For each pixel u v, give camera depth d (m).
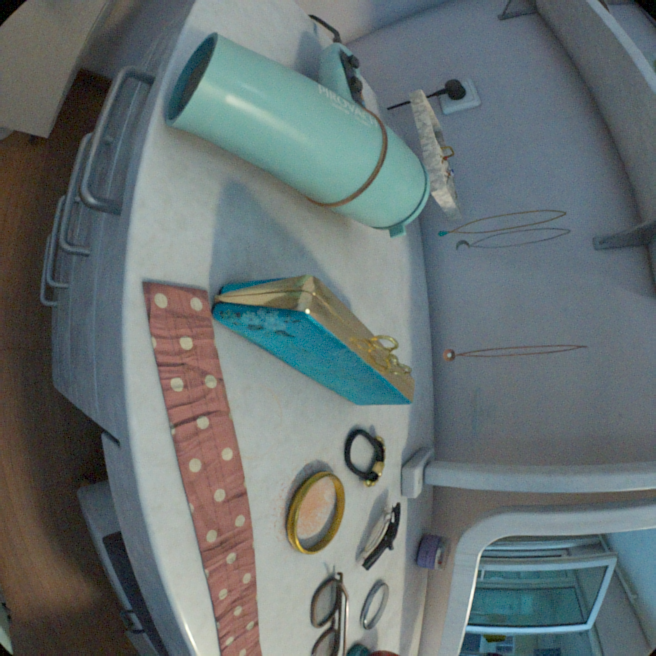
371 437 0.281
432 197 0.518
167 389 0.127
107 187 0.226
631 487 0.213
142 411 0.117
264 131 0.131
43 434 0.520
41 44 0.209
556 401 0.395
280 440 0.189
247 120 0.123
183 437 0.131
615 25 0.154
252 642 0.136
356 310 0.286
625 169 0.307
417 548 0.416
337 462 0.241
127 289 0.116
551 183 0.392
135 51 0.523
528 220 0.421
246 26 0.172
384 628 0.307
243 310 0.140
